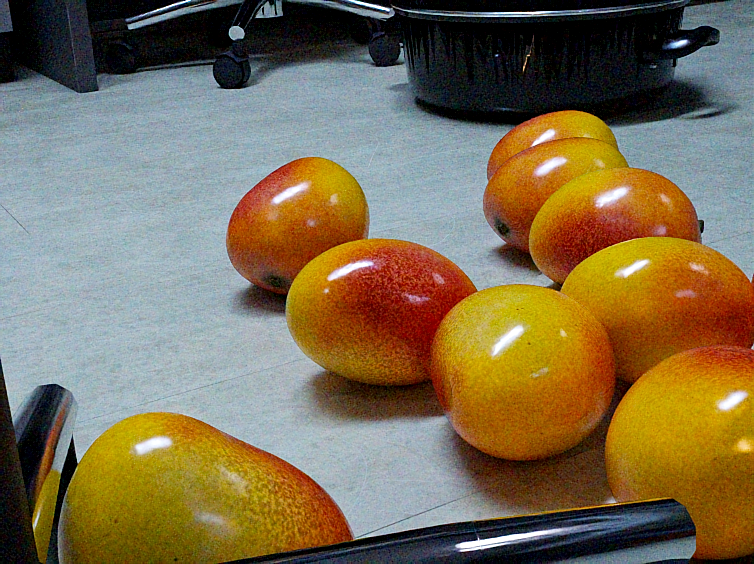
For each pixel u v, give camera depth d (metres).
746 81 1.453
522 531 0.320
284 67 1.739
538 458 0.532
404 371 0.612
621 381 0.639
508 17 1.208
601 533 0.333
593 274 0.589
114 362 0.700
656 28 1.255
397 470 0.557
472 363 0.514
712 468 0.415
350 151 1.196
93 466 0.374
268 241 0.749
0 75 1.749
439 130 1.271
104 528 0.362
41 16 1.703
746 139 1.161
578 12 1.193
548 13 1.194
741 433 0.412
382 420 0.609
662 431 0.432
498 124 1.285
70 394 0.464
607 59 1.235
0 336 0.750
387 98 1.463
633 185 0.717
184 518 0.361
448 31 1.261
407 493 0.536
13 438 0.232
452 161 1.135
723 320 0.573
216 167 1.159
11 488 0.226
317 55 1.837
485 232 0.910
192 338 0.730
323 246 0.752
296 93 1.528
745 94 1.376
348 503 0.530
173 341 0.727
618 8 1.202
